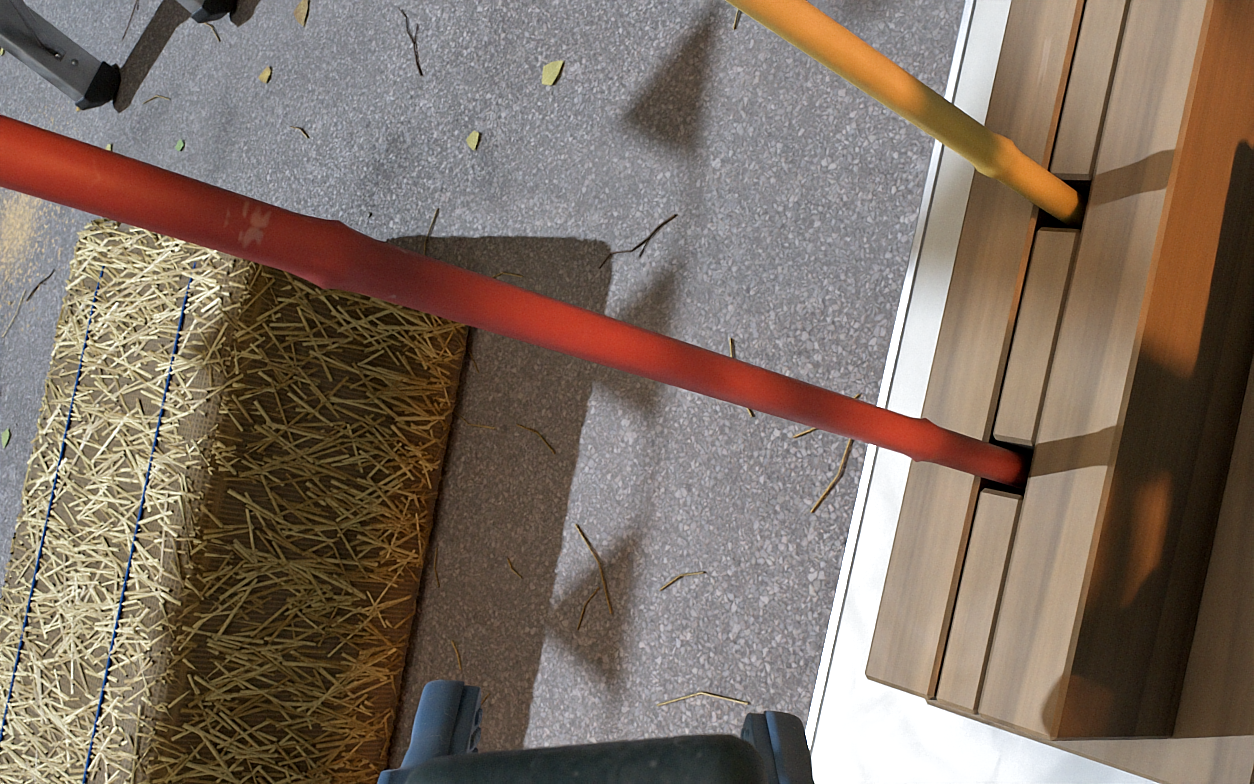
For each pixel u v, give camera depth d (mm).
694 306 1451
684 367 227
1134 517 317
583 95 1629
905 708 433
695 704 1359
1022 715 308
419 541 1639
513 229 1674
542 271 1624
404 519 1612
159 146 2348
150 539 1463
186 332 1486
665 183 1511
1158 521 328
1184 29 310
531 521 1564
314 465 1513
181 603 1424
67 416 1651
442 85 1824
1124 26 322
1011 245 330
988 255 334
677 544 1410
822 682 455
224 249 165
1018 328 326
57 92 2681
